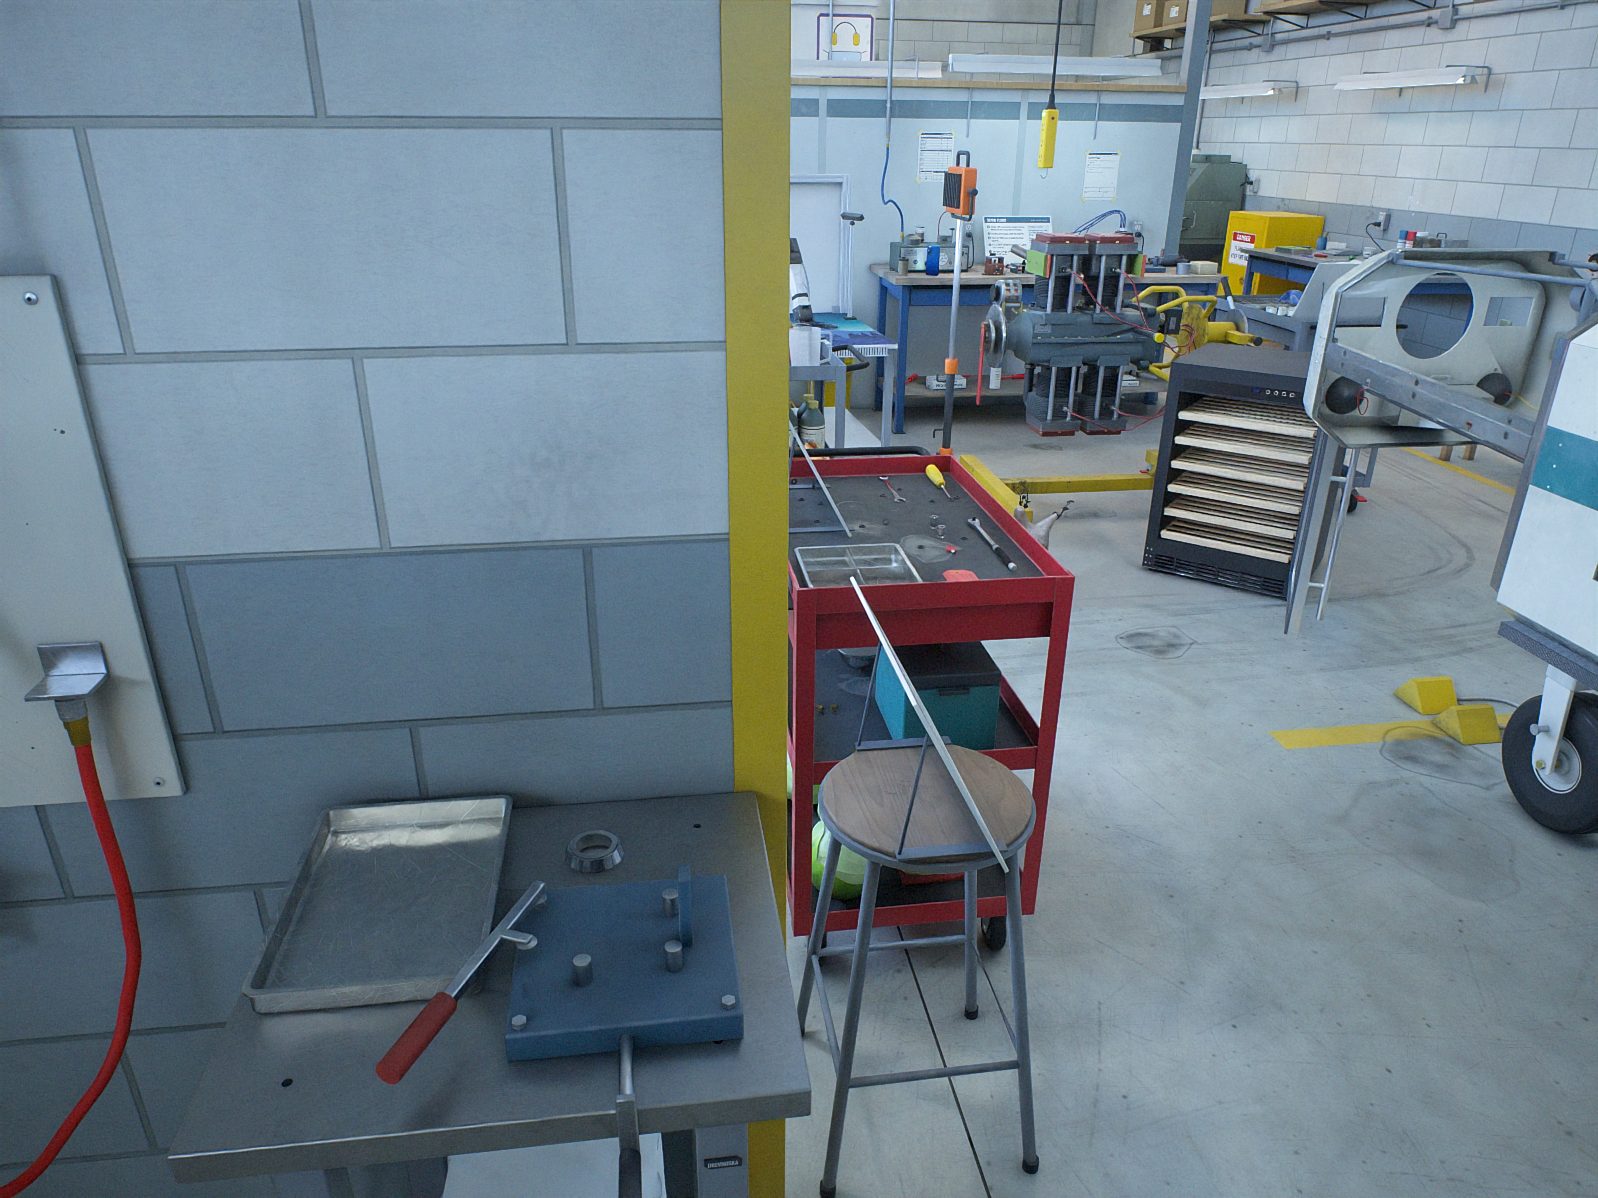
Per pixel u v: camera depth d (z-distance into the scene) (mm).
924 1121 1903
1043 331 4584
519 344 1034
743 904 1080
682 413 1084
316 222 966
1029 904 2203
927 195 6466
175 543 1062
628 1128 841
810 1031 2095
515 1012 904
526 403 1057
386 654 1140
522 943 982
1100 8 11913
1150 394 7092
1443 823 2749
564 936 991
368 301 999
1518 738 2784
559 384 1055
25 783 1127
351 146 946
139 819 1175
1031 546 2108
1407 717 3259
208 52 902
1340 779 2938
